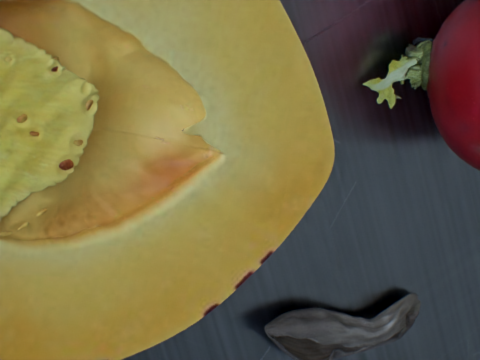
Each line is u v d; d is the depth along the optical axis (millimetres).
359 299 284
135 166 214
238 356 271
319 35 264
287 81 219
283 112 219
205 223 216
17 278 201
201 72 210
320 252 276
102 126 210
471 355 304
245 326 270
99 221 209
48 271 203
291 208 224
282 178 222
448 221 292
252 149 218
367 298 285
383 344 285
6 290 201
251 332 271
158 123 215
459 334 301
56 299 205
